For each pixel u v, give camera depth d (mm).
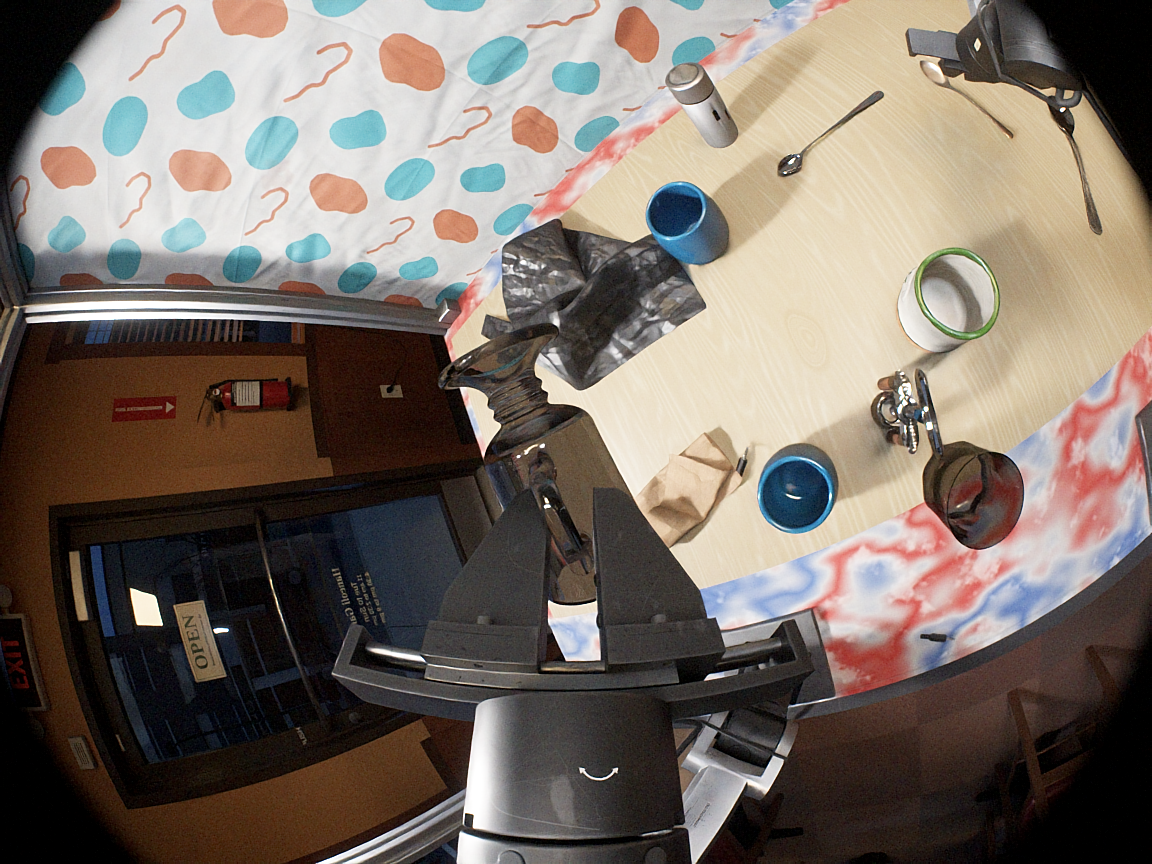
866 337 292
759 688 80
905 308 231
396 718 956
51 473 340
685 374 432
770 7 246
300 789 562
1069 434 128
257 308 435
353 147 331
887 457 284
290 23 138
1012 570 171
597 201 494
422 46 244
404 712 1005
